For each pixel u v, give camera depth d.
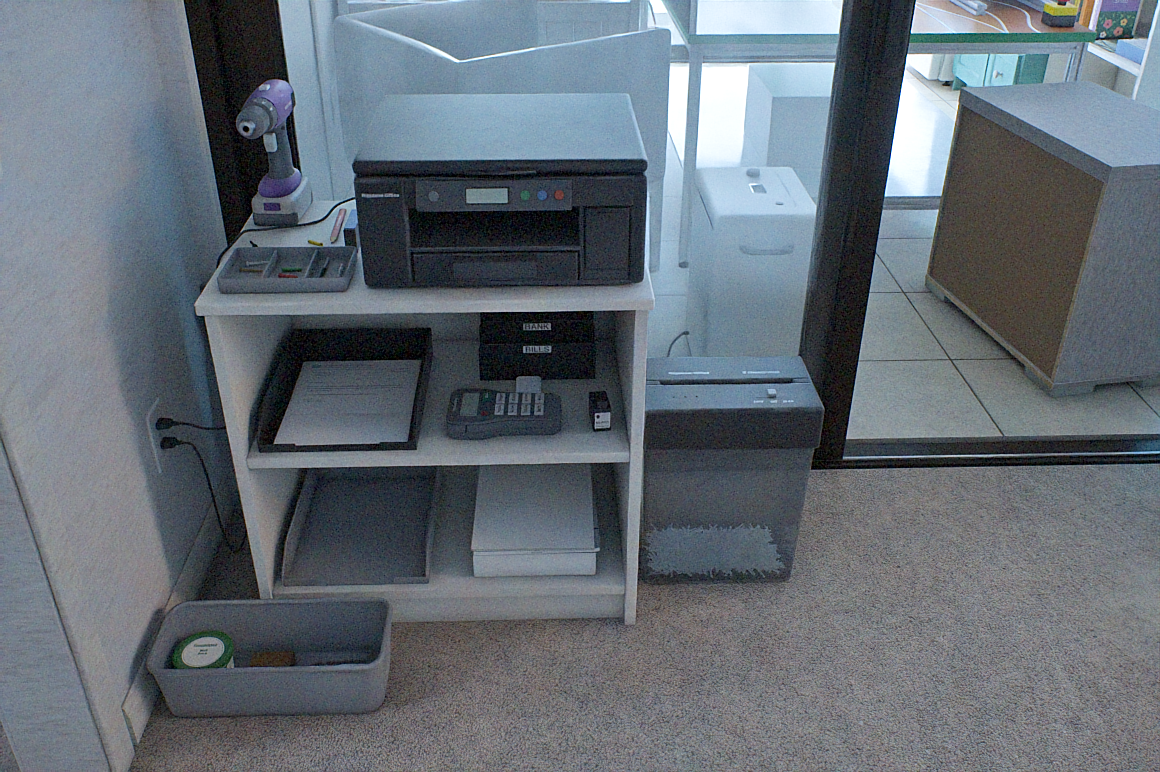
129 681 1.653
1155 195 2.339
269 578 1.816
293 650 1.816
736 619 1.905
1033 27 2.958
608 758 1.637
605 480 2.121
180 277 1.912
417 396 1.737
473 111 1.680
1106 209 2.333
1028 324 2.650
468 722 1.697
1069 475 2.296
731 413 1.776
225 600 1.770
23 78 1.343
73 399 1.470
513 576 1.869
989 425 2.468
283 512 1.920
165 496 1.821
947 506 2.198
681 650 1.837
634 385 1.635
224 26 1.849
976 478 2.285
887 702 1.737
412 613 1.885
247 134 1.631
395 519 2.002
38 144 1.380
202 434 2.022
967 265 2.903
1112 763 1.633
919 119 3.822
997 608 1.932
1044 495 2.233
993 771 1.619
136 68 1.719
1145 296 2.478
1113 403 2.556
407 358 1.963
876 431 2.444
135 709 1.648
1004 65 4.434
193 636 1.748
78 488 1.482
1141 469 2.317
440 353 1.988
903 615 1.915
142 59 1.745
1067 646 1.849
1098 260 2.398
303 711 1.699
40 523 1.343
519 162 1.475
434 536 1.955
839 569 2.024
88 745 1.539
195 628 1.788
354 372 1.915
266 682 1.654
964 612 1.923
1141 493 2.240
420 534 1.963
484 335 1.904
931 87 5.067
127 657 1.647
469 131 1.588
